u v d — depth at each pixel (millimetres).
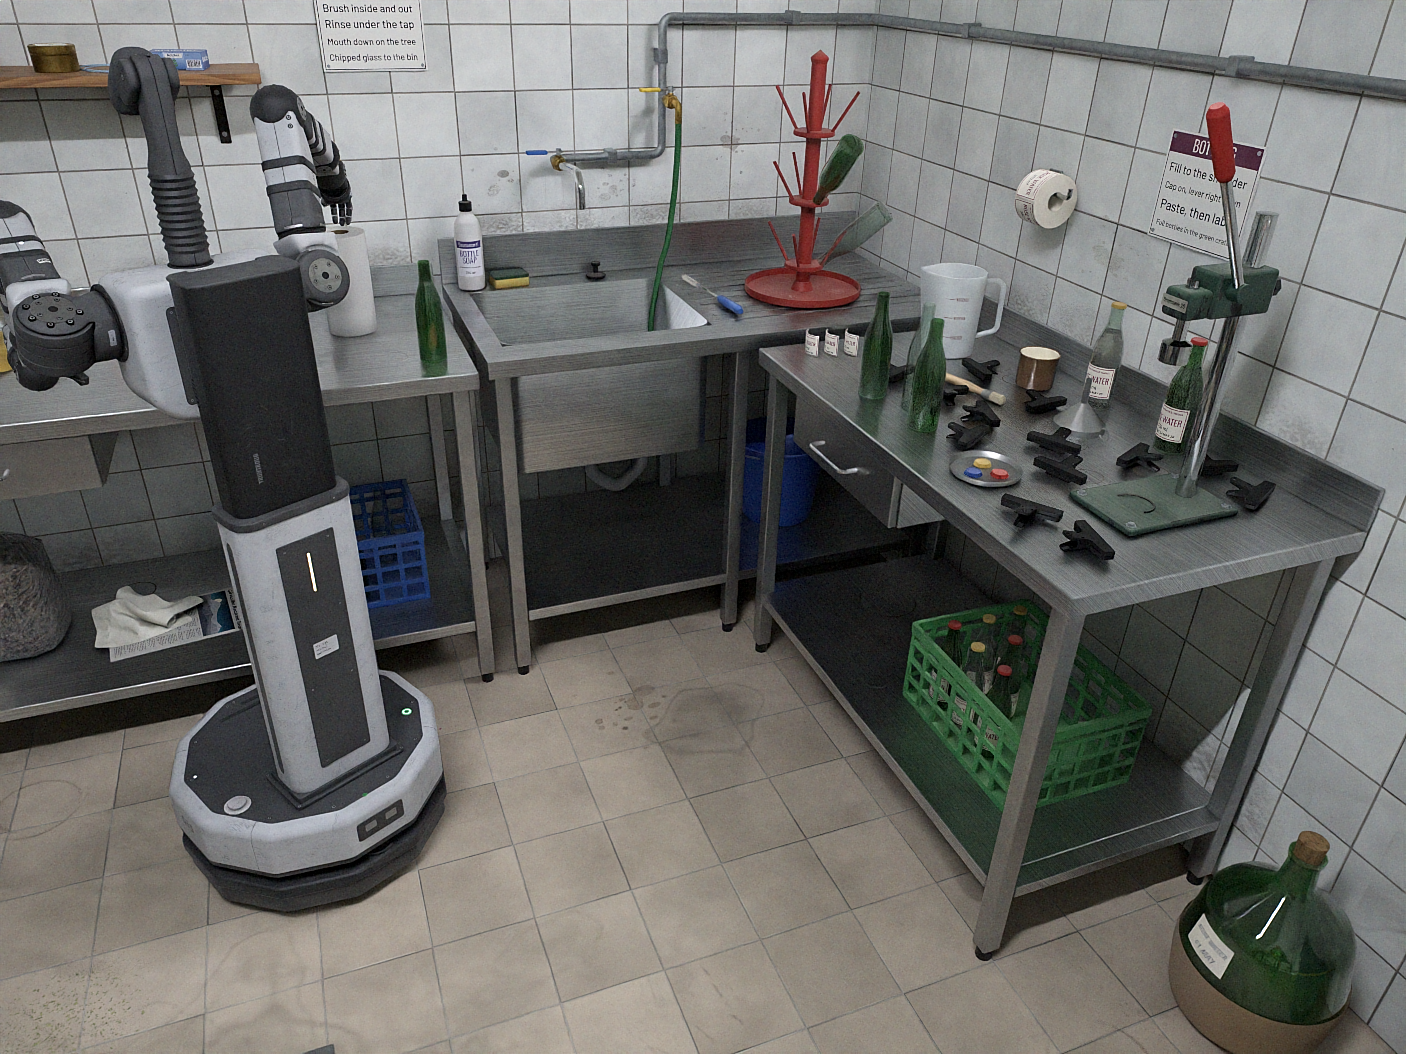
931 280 2303
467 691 2613
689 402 2544
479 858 2138
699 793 2318
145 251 2431
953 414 2075
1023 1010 1861
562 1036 1795
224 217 2458
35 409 1985
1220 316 1552
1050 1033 1823
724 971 1917
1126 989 1904
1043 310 2355
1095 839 1961
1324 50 1635
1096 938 2002
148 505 2717
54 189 2306
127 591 2539
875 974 1919
